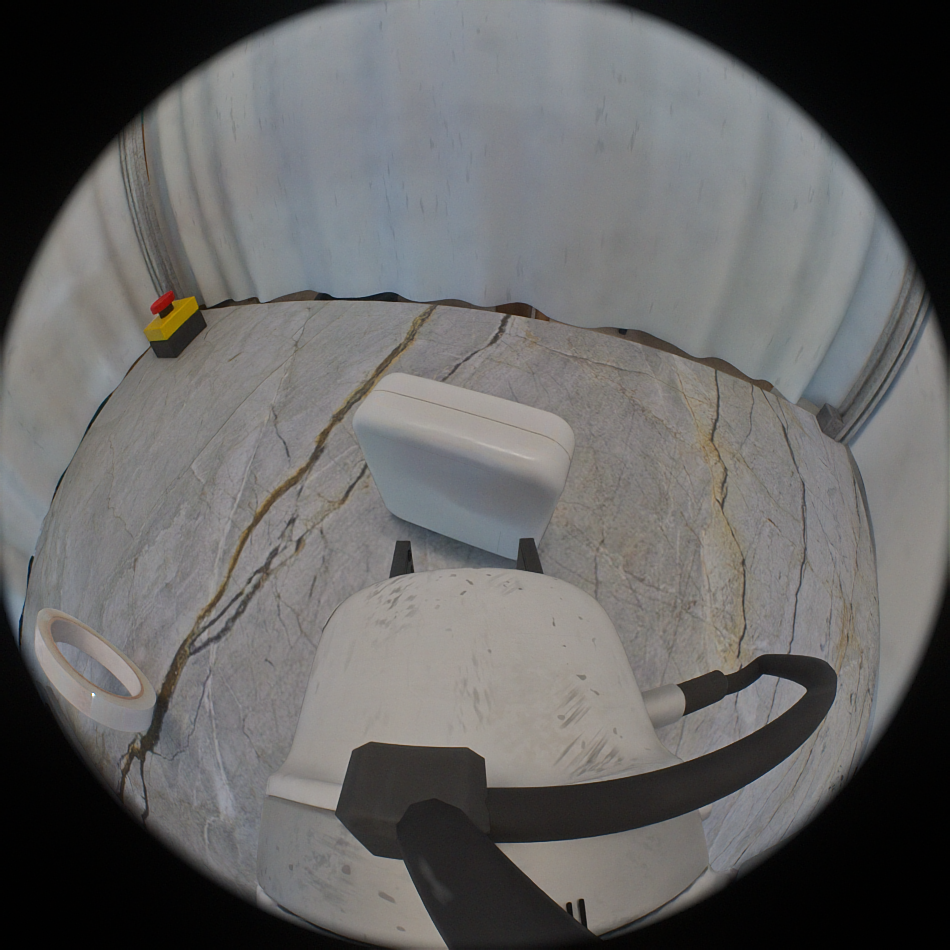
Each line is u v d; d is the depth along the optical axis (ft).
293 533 0.619
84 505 0.614
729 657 0.459
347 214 0.849
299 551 0.598
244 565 0.574
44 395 0.490
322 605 0.543
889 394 0.482
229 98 0.351
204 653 0.458
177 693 0.392
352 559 0.594
